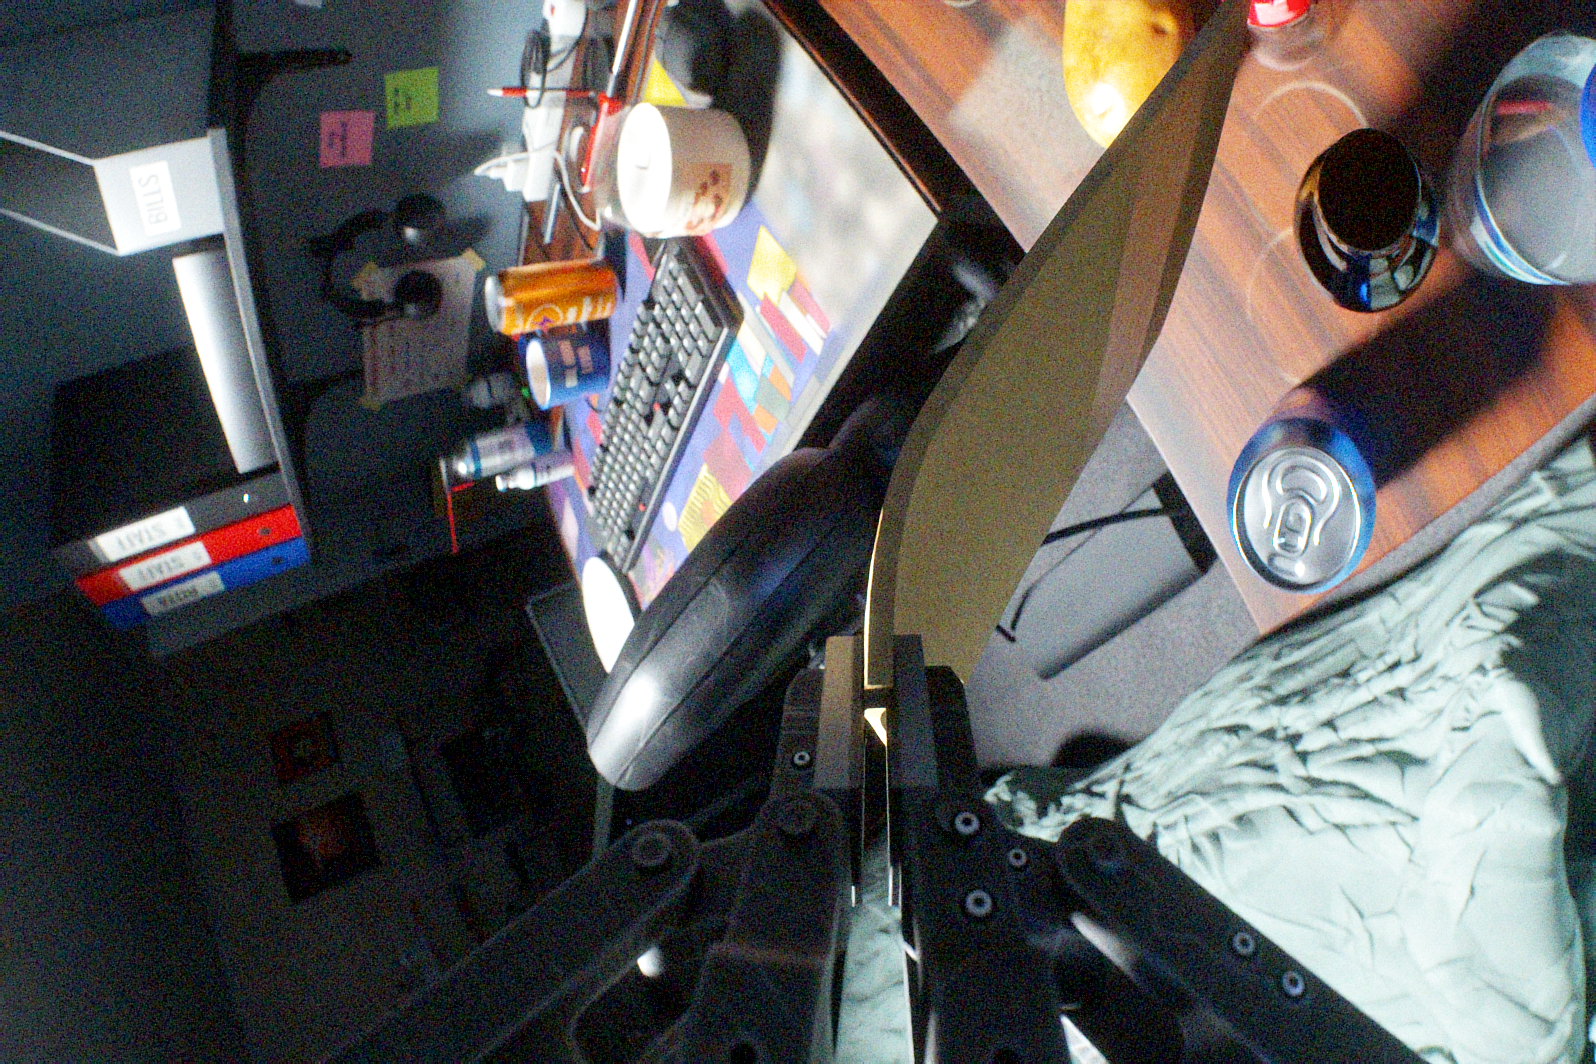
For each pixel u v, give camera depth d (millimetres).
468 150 858
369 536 2279
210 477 698
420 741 3588
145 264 623
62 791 1526
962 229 711
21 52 334
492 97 815
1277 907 507
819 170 485
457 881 3184
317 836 3050
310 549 901
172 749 2776
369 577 2214
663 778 3098
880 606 96
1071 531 716
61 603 1865
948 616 171
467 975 61
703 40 514
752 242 568
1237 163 277
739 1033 51
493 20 725
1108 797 881
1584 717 264
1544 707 278
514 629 4204
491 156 891
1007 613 1012
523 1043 56
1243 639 923
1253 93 259
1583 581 313
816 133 477
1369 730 496
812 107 473
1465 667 376
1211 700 801
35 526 717
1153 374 347
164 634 1725
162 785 2530
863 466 479
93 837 1658
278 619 3279
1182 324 326
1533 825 262
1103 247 136
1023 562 227
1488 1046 262
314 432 1064
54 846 1366
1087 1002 68
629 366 747
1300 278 267
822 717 97
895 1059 916
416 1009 57
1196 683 1005
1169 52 249
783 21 476
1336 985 450
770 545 395
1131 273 167
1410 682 473
